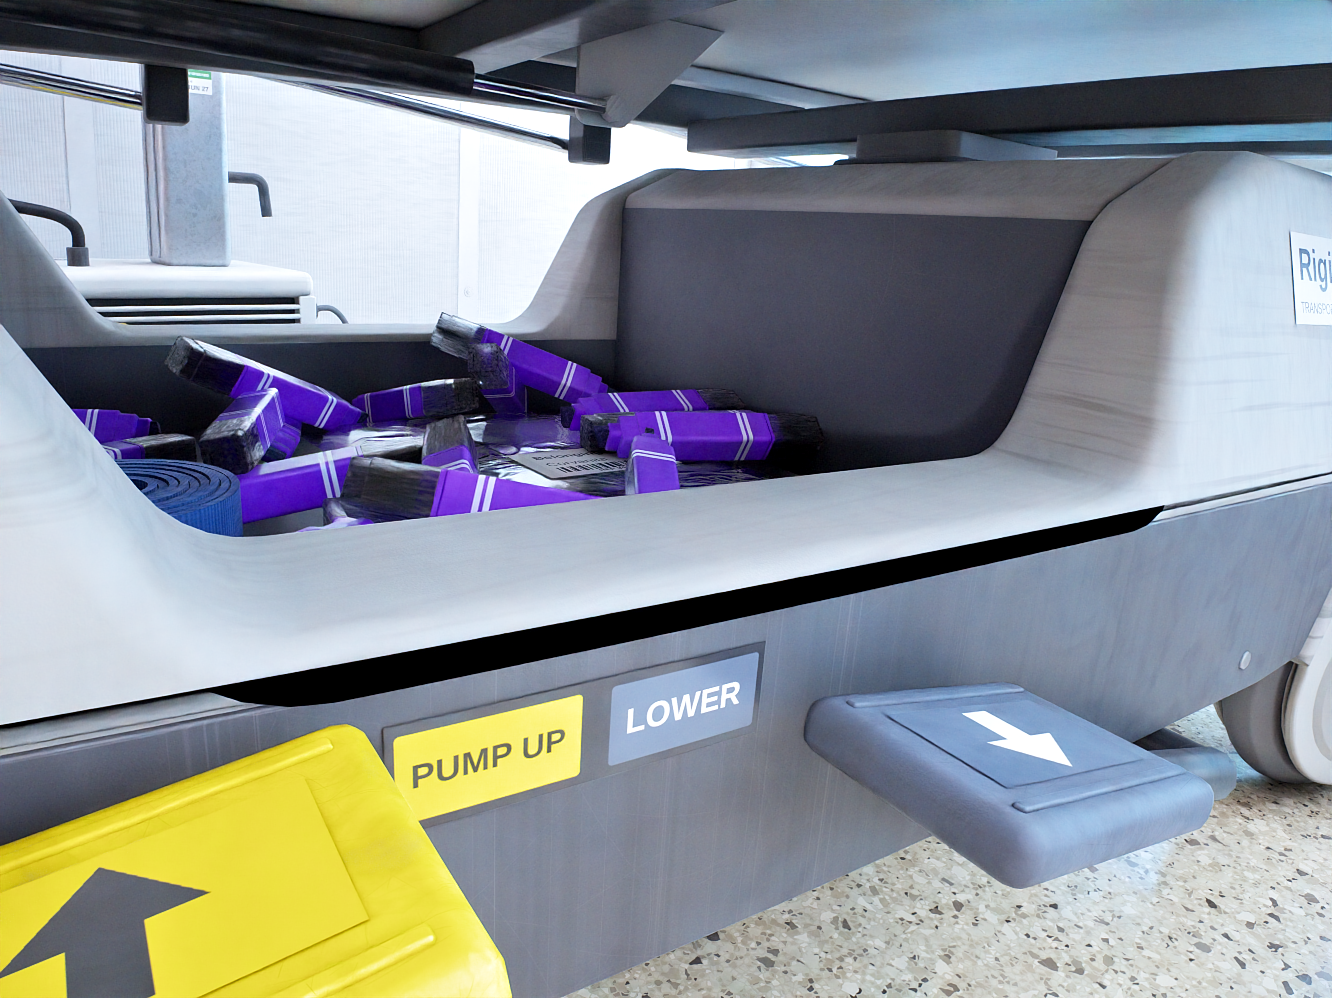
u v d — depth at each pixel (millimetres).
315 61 528
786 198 618
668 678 234
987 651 312
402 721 196
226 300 1008
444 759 204
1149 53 641
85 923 126
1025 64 719
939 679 301
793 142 778
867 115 704
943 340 516
